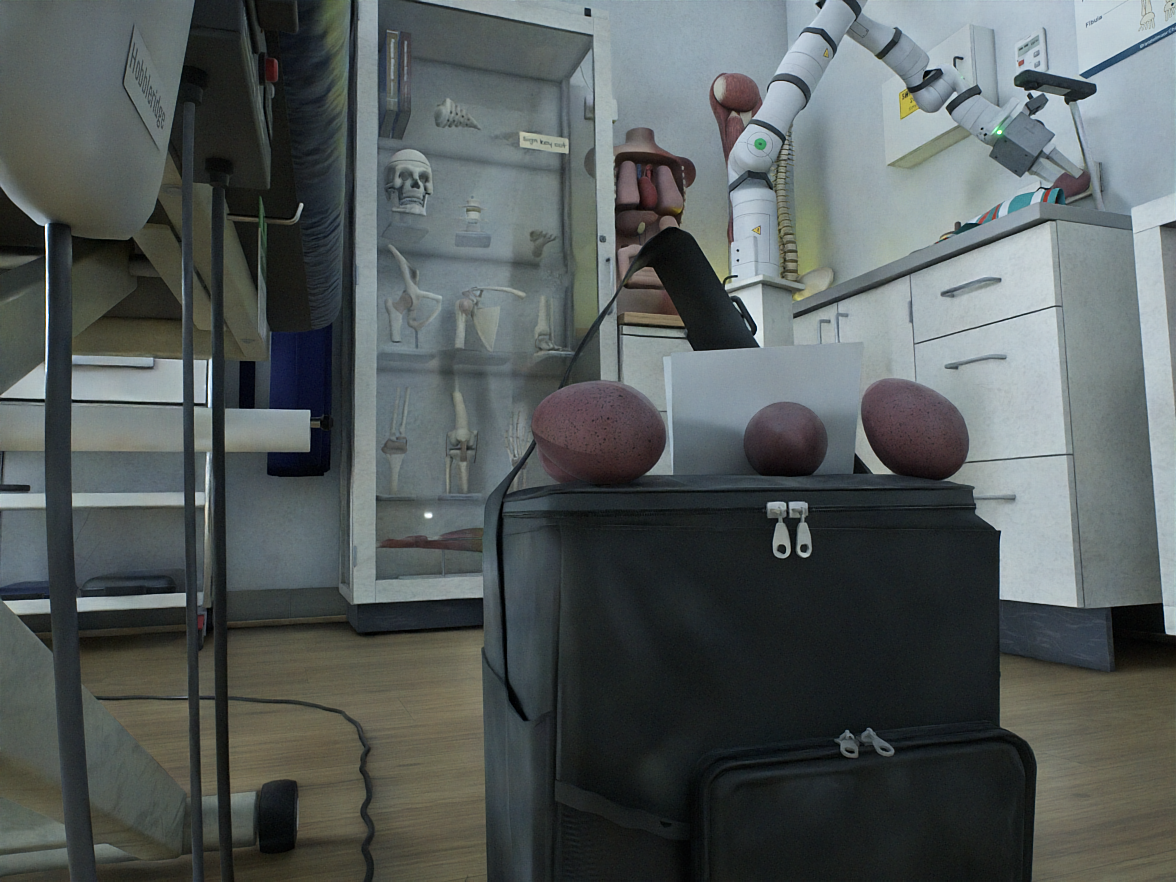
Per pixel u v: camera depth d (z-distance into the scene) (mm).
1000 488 1722
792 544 480
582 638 440
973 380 1792
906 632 502
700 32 3208
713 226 3147
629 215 2740
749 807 452
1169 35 1916
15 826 620
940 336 1884
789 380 622
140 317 1124
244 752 1131
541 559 454
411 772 1029
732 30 3261
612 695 446
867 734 483
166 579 2036
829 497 488
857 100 2943
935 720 509
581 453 450
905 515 502
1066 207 1641
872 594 494
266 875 739
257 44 399
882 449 553
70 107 143
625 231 2756
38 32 141
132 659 1909
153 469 2415
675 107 3138
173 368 2052
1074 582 1560
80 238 807
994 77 2368
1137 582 1612
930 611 505
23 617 2264
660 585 452
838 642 489
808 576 483
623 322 2451
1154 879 700
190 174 374
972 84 2338
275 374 2034
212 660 1876
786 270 3000
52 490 156
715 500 467
